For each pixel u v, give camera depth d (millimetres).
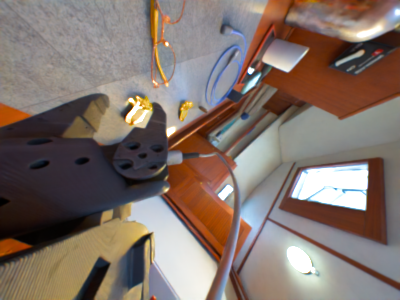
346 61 315
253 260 820
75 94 94
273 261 714
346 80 353
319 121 1210
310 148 1271
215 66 199
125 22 84
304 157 1329
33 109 84
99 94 67
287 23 261
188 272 550
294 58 287
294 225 794
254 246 906
